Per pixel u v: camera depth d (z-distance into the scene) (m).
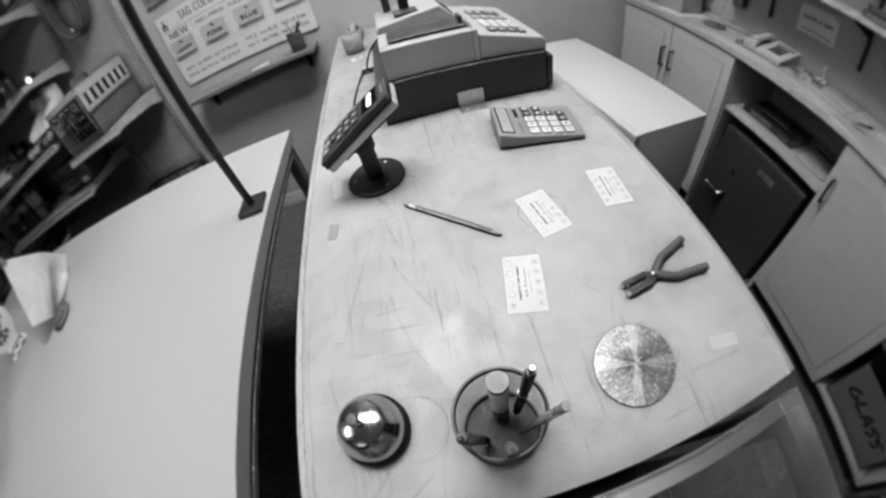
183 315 0.508
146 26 1.020
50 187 1.309
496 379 0.236
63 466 0.322
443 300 0.444
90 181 1.174
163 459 0.345
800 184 0.863
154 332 0.496
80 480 0.309
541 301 0.419
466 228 0.513
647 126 0.851
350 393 0.384
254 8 1.152
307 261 0.527
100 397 0.418
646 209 0.477
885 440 0.432
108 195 1.552
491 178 0.572
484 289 0.444
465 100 0.723
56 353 0.507
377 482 0.315
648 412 0.310
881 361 0.627
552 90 0.733
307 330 0.448
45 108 0.881
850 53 0.569
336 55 1.187
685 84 1.257
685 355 0.337
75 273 0.697
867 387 0.564
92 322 0.546
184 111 0.451
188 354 0.455
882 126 0.535
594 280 0.423
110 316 0.545
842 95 0.661
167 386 0.422
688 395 0.308
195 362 0.444
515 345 0.390
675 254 0.421
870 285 0.552
